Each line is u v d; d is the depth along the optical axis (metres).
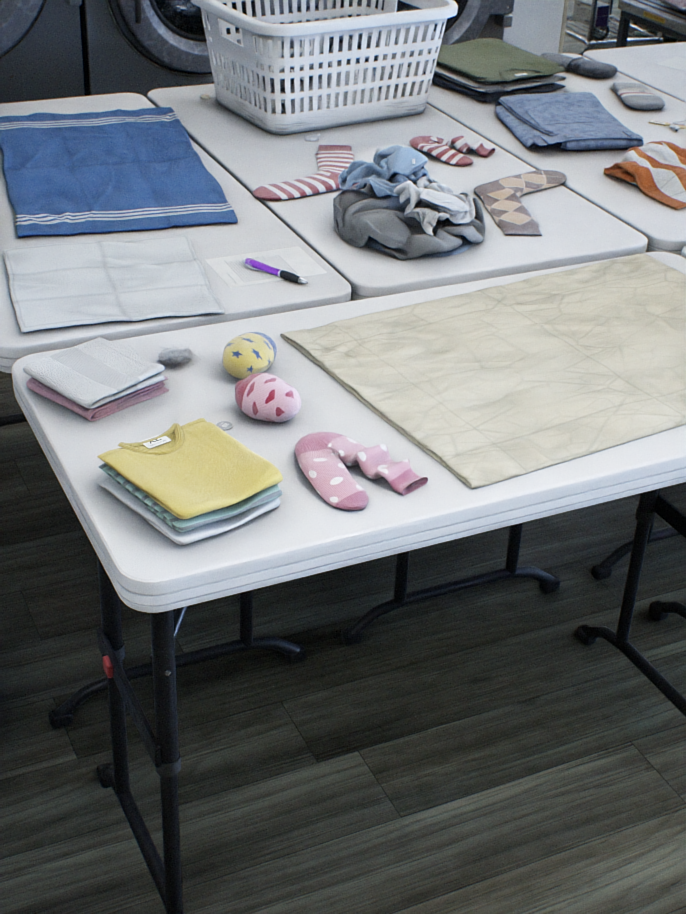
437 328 2.085
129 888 2.187
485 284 2.253
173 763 1.880
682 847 2.309
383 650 2.733
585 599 2.907
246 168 2.706
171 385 1.905
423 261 2.328
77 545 3.007
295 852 2.266
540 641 2.777
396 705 2.592
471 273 2.301
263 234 2.406
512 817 2.353
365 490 1.687
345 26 2.788
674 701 2.514
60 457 1.729
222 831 2.300
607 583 2.960
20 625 2.757
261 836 2.294
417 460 1.755
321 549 1.593
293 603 2.855
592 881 2.237
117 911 2.147
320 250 2.356
